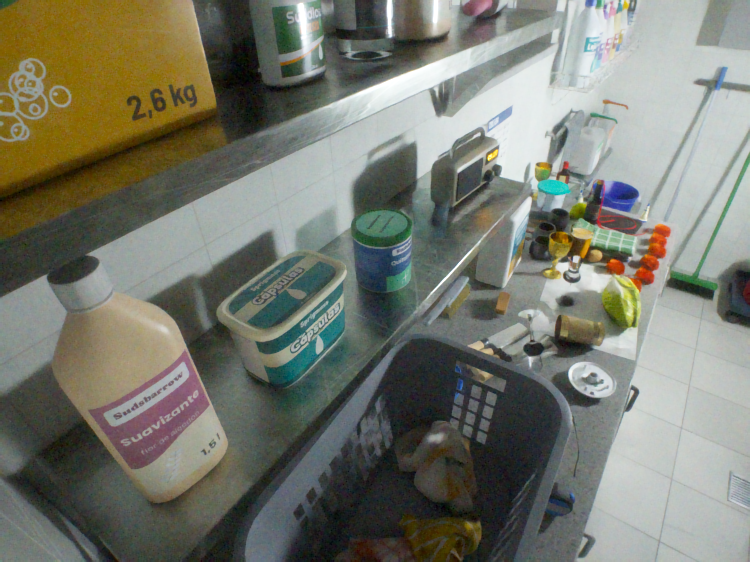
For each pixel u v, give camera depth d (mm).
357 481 978
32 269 246
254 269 763
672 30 2370
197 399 464
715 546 1634
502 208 1004
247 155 346
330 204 878
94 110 299
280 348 567
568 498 868
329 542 861
